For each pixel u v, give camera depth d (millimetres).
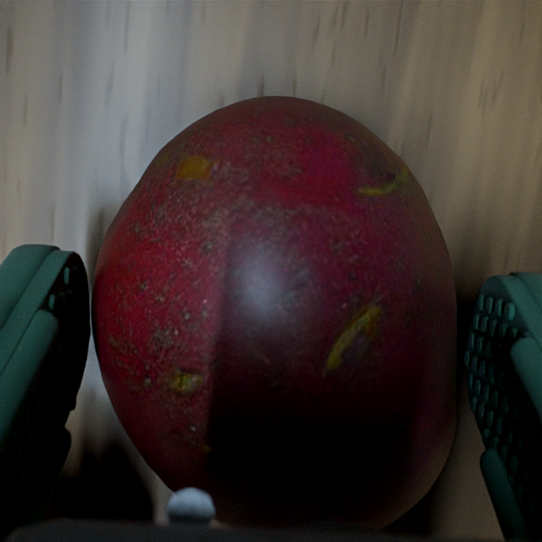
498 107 170
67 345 116
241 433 108
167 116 164
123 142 164
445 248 131
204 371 106
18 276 108
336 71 165
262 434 108
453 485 187
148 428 115
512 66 168
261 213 105
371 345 108
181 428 111
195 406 108
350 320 106
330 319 105
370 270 108
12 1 157
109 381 120
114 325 114
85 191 165
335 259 106
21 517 96
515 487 107
